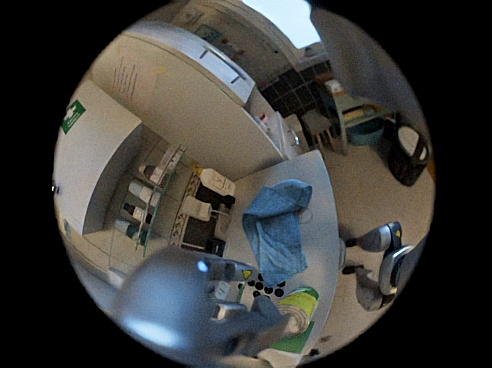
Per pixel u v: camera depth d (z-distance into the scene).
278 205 0.279
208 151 0.426
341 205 0.743
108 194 0.151
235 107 0.262
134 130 0.180
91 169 0.072
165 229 0.309
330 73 0.463
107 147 0.111
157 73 0.146
